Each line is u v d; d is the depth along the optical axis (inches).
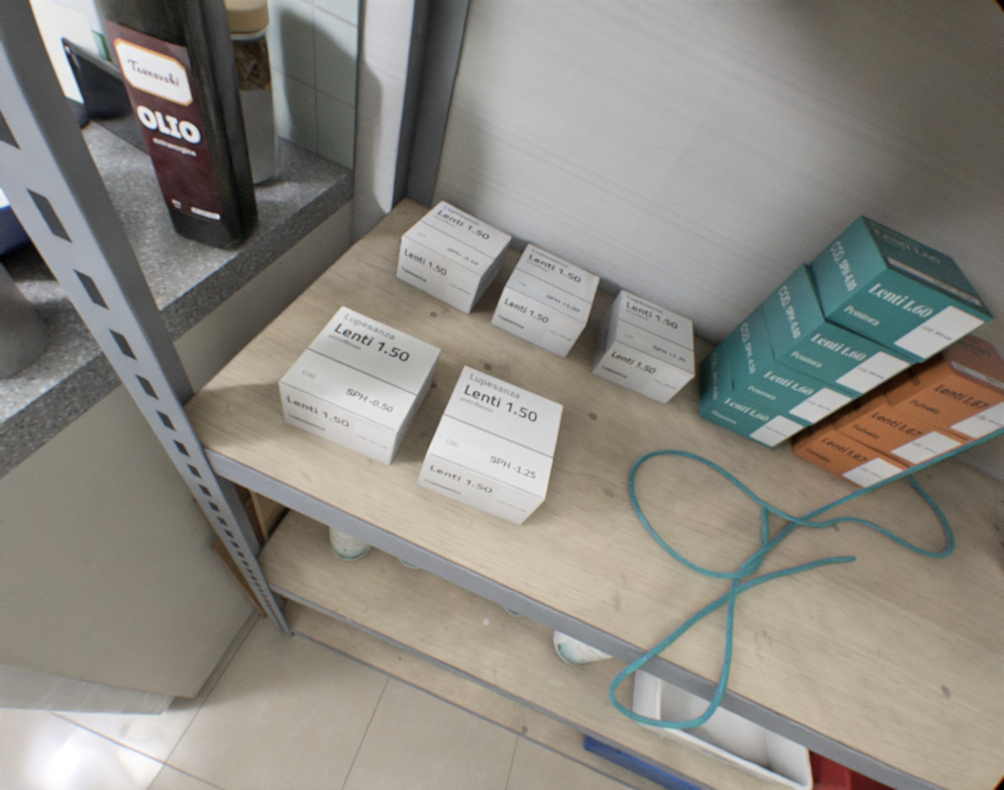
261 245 17.72
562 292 17.76
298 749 35.28
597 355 18.73
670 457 17.04
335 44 18.11
